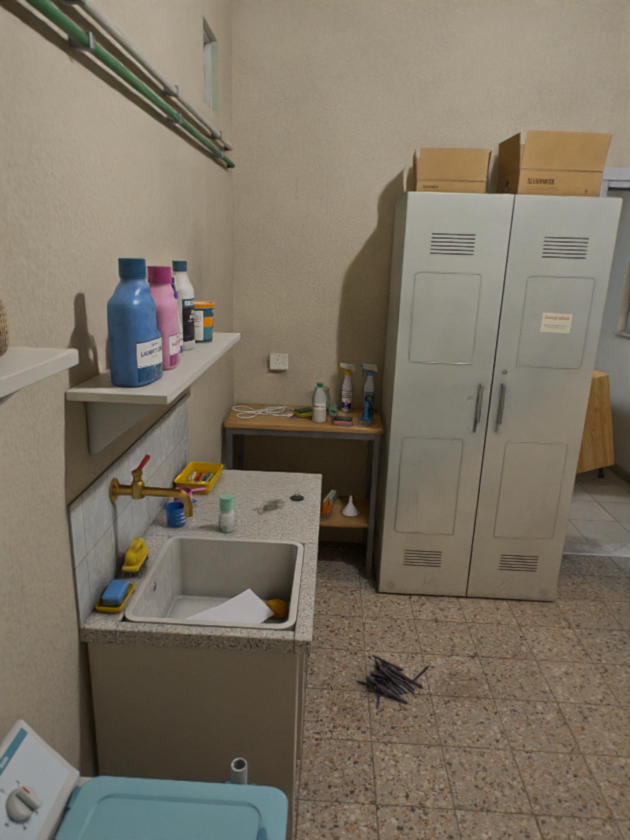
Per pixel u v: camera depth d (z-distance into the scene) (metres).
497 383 2.680
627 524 3.908
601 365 5.187
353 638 2.664
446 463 2.799
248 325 3.205
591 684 2.424
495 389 2.689
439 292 2.579
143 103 1.608
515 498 2.834
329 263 3.095
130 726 1.396
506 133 2.886
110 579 1.488
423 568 2.961
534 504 2.838
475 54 2.796
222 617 1.621
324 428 2.918
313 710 2.239
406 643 2.641
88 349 1.313
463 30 2.771
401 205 2.686
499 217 2.481
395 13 2.763
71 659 1.292
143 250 1.660
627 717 2.259
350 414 3.158
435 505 2.862
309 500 2.028
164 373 1.399
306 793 1.895
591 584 3.171
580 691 2.382
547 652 2.612
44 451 1.129
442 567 2.955
